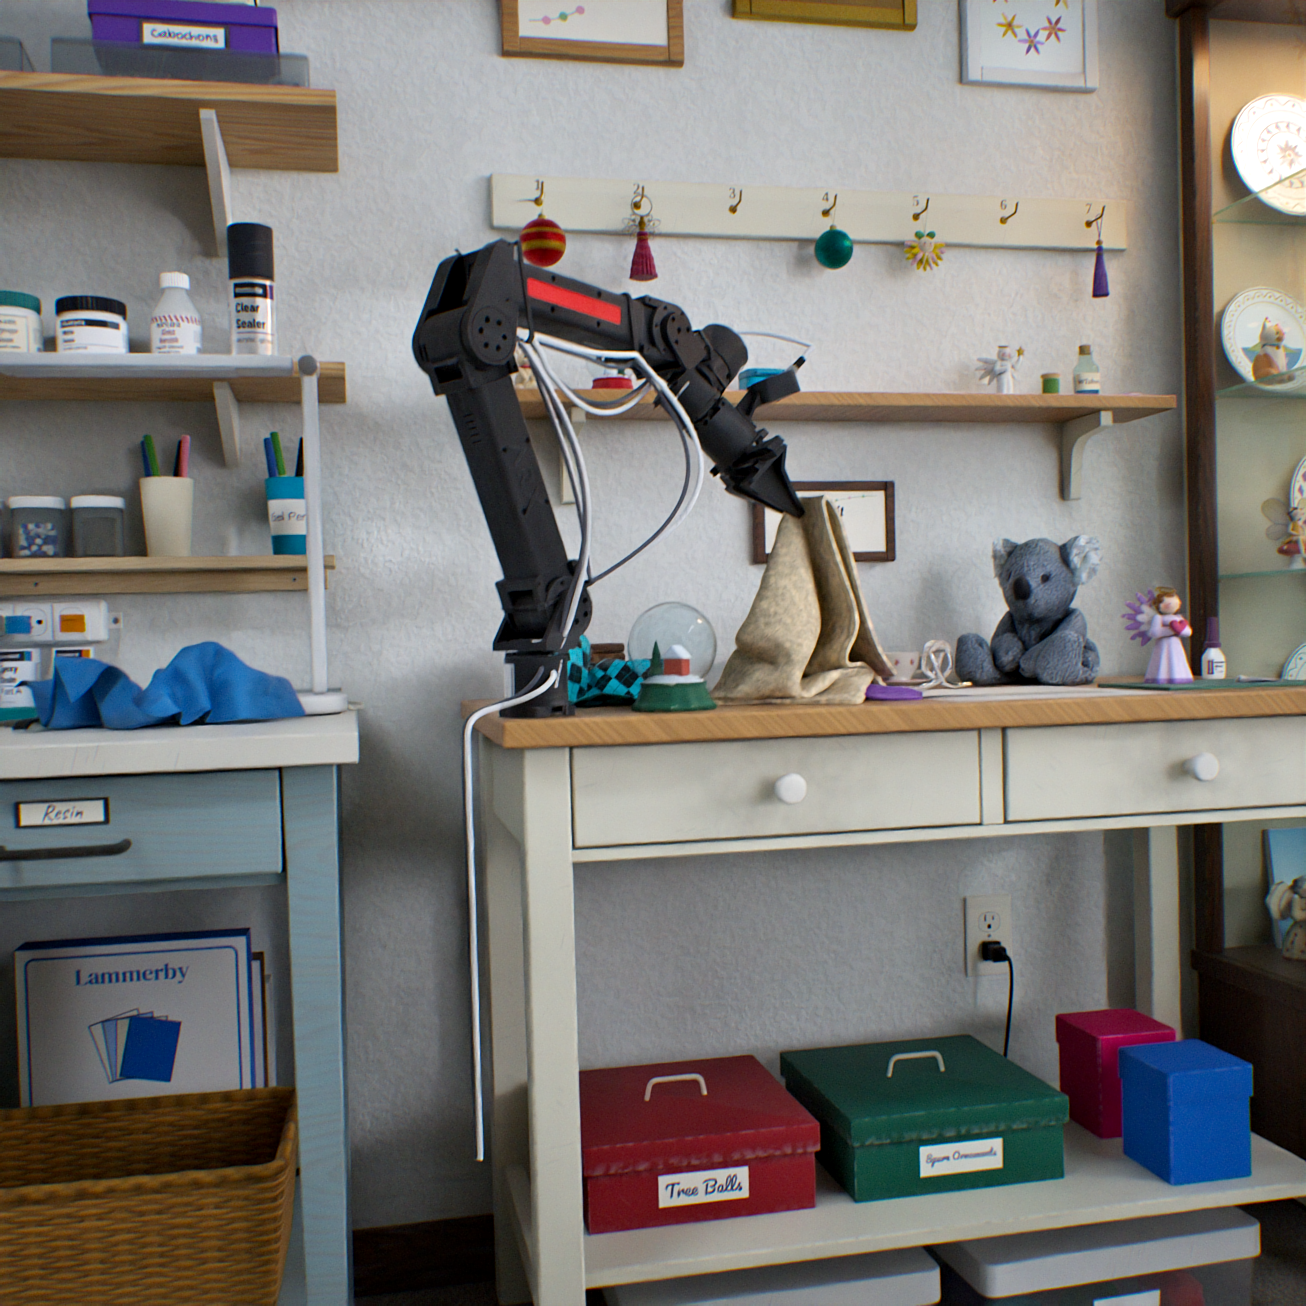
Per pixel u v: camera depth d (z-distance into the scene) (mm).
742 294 1861
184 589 1696
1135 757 1440
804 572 1487
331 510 1751
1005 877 1959
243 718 1406
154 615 1708
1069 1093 1777
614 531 1830
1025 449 1954
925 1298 1515
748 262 1862
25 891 1146
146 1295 1237
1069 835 1980
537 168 1799
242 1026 1523
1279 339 1883
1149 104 1985
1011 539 1952
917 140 1910
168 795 1152
